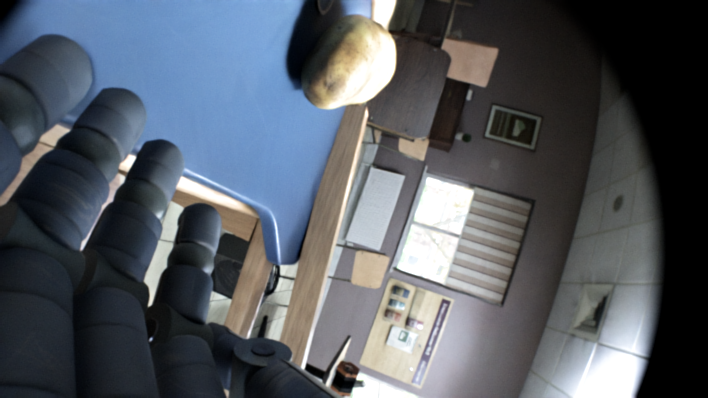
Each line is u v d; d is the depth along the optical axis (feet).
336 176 1.023
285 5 0.507
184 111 0.387
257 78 0.510
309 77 0.563
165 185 0.284
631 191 9.038
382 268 6.783
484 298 13.532
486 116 14.008
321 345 15.194
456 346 13.572
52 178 0.175
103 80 0.276
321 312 15.333
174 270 0.290
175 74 0.353
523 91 13.606
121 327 0.194
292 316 1.039
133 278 0.242
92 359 0.170
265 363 0.272
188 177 0.450
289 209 0.847
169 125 0.372
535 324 12.745
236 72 0.454
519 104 13.624
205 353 0.255
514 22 13.889
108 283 0.218
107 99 0.220
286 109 0.643
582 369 9.123
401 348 13.994
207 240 0.320
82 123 0.206
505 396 12.801
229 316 0.972
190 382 0.224
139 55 0.300
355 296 14.962
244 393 0.275
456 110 13.401
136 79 0.308
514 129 13.577
